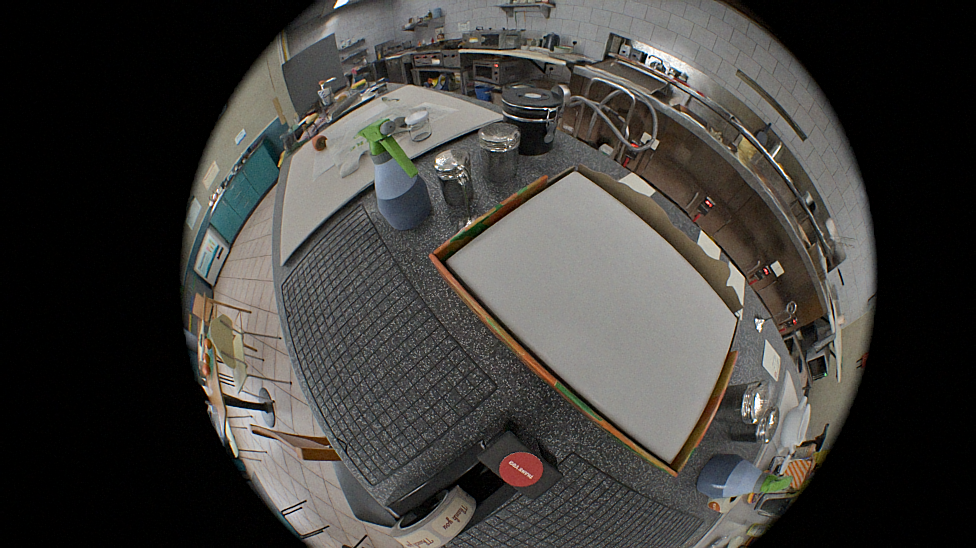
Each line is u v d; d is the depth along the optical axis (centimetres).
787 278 73.7
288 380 76.8
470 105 52.7
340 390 21.3
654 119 86.2
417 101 56.1
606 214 31.9
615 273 27.6
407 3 109.0
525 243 28.4
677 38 62.7
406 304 28.3
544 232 29.3
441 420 22.3
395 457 18.7
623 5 60.1
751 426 16.7
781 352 28.1
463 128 45.5
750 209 81.3
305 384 19.8
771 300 93.0
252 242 116.6
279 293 25.1
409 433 20.8
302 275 27.7
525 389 25.2
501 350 27.0
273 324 90.2
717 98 82.3
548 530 15.4
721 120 81.4
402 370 23.2
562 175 35.9
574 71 101.8
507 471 12.7
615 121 116.1
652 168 122.7
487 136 30.7
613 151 116.8
